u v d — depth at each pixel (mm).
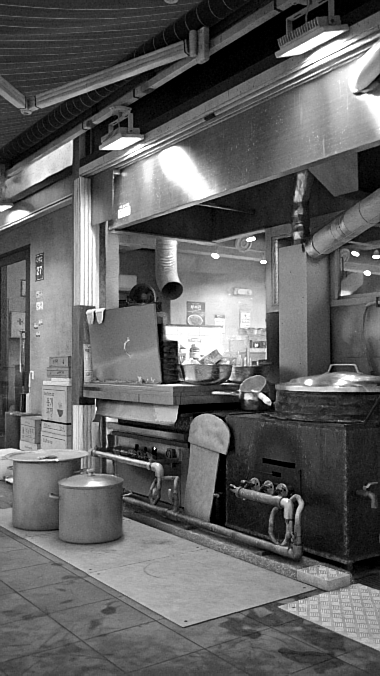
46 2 2962
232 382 4410
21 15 3040
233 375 4194
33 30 3236
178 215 5167
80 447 4769
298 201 4286
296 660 2140
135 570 3049
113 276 5385
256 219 4949
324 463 3081
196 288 10412
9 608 2597
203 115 3737
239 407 4434
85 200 4856
